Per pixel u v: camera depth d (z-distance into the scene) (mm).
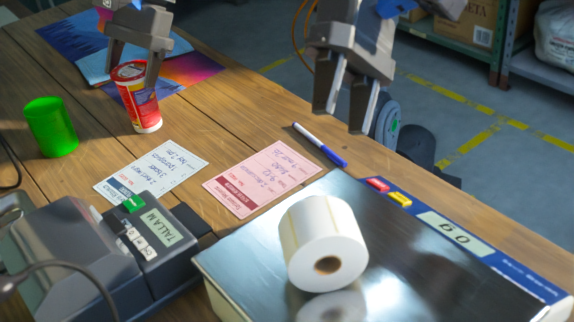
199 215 741
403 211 639
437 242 598
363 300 552
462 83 2594
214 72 1128
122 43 944
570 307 589
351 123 614
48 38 1345
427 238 604
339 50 557
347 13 561
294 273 540
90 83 1126
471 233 668
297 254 525
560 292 589
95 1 832
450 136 2307
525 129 2287
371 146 893
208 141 953
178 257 664
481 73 2640
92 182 903
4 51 1320
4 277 472
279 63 2924
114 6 822
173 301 702
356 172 850
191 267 685
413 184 815
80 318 612
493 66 2495
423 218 674
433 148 1778
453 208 770
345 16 562
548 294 580
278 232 577
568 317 624
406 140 1740
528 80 2552
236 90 1069
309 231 526
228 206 823
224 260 613
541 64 2402
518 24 2538
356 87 621
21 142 1015
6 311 720
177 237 675
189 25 3403
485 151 2211
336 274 551
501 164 2143
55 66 1231
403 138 1749
